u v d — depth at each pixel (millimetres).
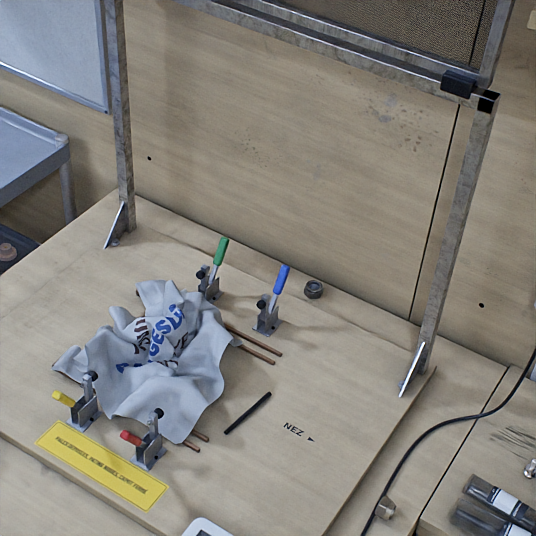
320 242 1561
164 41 1498
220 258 1493
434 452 1339
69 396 1357
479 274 1409
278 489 1256
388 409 1369
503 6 1028
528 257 1341
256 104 1464
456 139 1294
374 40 1139
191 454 1291
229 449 1301
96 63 1604
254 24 1216
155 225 1683
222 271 1574
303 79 1384
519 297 1392
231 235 1680
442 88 1111
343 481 1271
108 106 1646
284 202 1555
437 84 1114
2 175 1672
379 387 1400
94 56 1596
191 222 1695
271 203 1574
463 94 1100
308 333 1476
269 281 1588
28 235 2067
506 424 1384
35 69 1705
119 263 1576
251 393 1378
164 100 1576
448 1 1185
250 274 1599
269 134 1485
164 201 1732
